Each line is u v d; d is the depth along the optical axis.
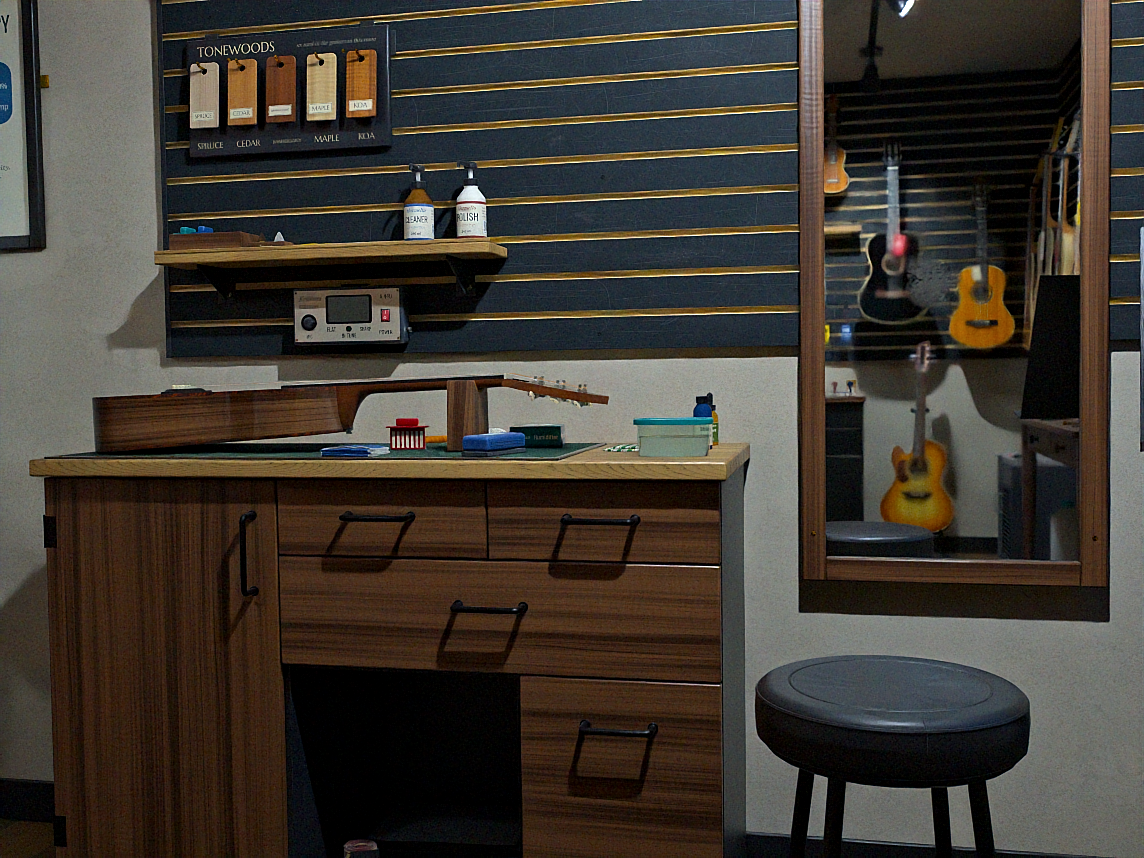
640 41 2.283
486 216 2.367
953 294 2.162
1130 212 2.116
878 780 1.348
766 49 2.231
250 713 2.021
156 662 2.057
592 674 1.884
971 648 2.215
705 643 1.842
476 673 1.949
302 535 1.985
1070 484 2.132
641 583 1.860
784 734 1.411
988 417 2.158
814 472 2.218
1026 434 2.145
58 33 2.582
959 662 2.221
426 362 2.428
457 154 2.374
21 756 2.685
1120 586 2.153
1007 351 2.146
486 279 2.387
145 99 2.543
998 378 2.151
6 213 2.619
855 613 2.259
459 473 1.896
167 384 2.561
